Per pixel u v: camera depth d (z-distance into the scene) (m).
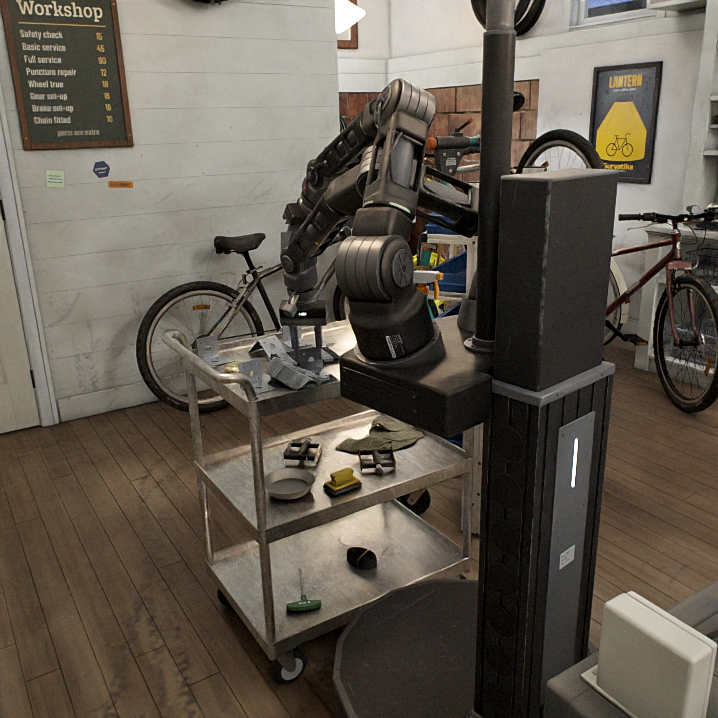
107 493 2.796
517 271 1.085
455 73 5.516
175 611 2.105
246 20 3.486
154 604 2.138
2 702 1.787
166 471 2.962
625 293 3.700
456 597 1.744
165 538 2.480
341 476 1.818
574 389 1.150
